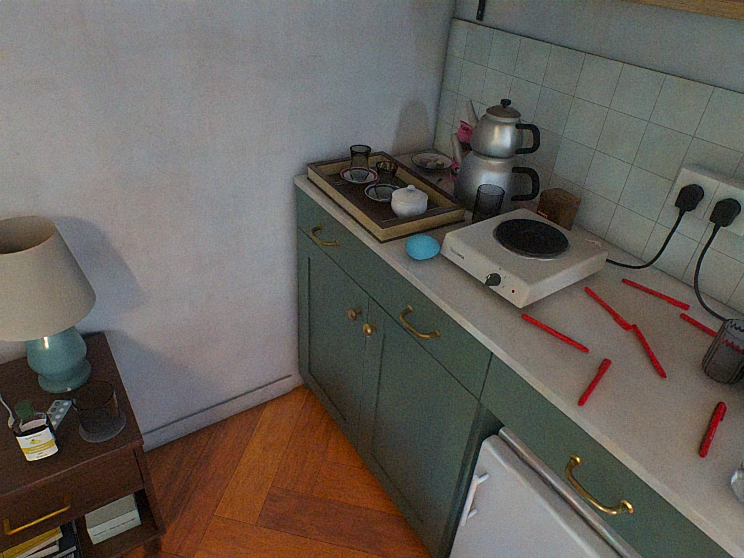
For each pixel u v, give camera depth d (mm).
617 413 848
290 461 1750
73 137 1160
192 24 1176
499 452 1063
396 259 1186
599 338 1000
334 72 1429
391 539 1553
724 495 737
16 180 1143
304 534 1550
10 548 1129
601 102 1224
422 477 1379
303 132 1470
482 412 1098
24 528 1072
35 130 1115
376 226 1240
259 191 1489
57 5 1029
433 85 1640
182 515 1577
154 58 1169
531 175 1303
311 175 1485
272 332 1802
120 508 1347
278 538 1536
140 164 1269
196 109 1276
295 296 1775
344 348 1577
